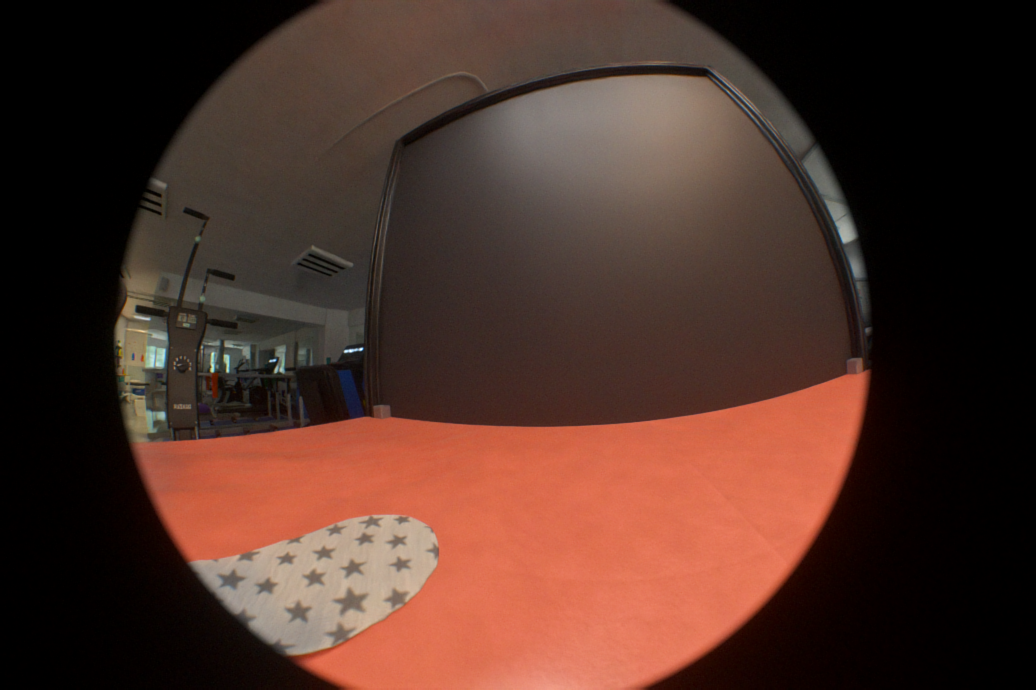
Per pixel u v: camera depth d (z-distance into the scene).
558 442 0.249
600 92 0.336
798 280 0.165
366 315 0.475
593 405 0.304
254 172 0.826
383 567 0.066
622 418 0.285
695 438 0.169
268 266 2.059
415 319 0.450
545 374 0.337
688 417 0.237
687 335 0.258
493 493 0.146
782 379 0.176
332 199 1.409
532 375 0.345
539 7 0.312
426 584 0.061
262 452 0.166
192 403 0.412
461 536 0.097
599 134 0.334
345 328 4.372
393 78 0.629
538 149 0.385
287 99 0.495
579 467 0.174
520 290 0.368
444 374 0.407
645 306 0.288
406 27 0.370
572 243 0.341
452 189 0.459
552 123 0.379
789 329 0.175
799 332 0.164
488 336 0.381
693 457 0.135
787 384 0.170
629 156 0.308
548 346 0.340
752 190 0.202
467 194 0.439
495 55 0.579
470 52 0.556
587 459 0.188
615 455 0.184
